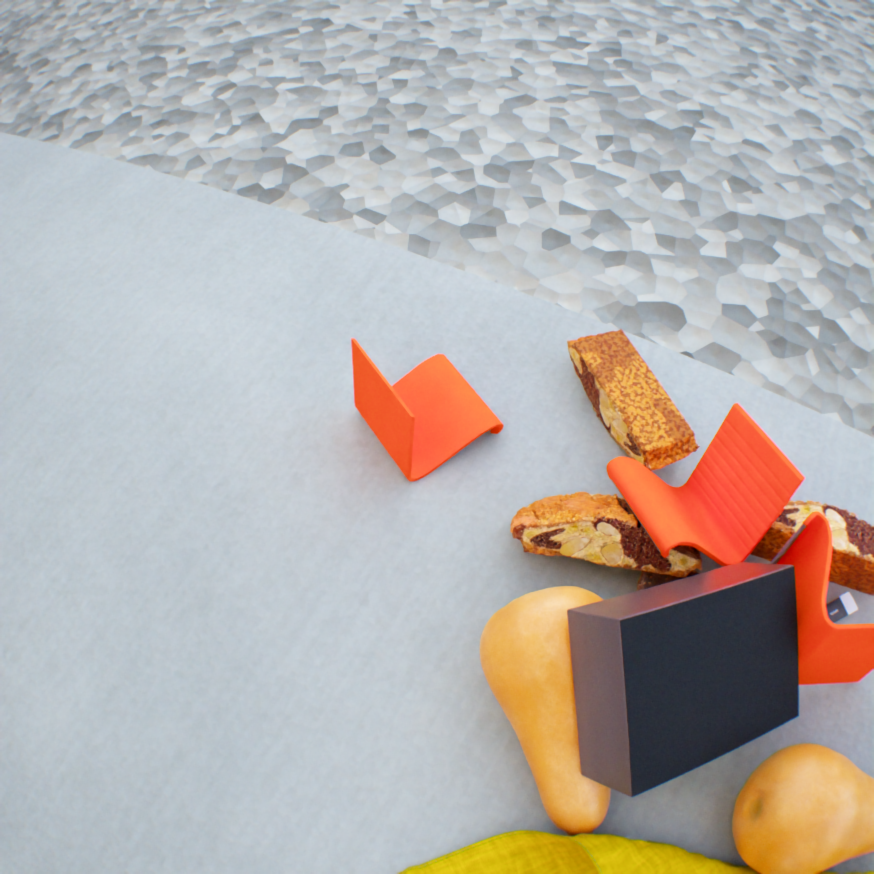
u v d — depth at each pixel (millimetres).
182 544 432
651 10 793
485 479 451
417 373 480
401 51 734
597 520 388
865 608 394
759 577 328
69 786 351
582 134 639
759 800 302
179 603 412
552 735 326
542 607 336
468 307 526
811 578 352
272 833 342
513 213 580
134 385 499
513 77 697
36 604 411
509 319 519
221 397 490
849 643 330
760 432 394
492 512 438
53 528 439
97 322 534
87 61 791
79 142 679
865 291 531
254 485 453
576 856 325
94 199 620
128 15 862
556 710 325
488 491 446
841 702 365
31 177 653
